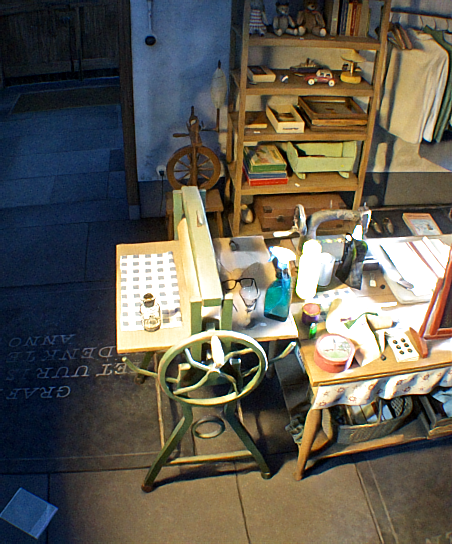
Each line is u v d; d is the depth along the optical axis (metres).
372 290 2.041
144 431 2.387
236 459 2.292
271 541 1.966
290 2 2.980
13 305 3.028
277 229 3.519
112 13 5.827
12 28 5.707
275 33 2.778
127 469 2.230
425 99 3.107
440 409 2.203
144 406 2.502
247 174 3.316
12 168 4.394
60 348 2.777
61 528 1.967
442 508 2.052
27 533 1.931
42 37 5.854
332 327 1.851
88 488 2.131
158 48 3.056
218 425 2.430
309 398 2.334
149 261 1.992
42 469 2.186
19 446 2.272
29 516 1.995
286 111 3.322
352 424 2.226
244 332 1.716
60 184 4.168
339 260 2.089
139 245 2.074
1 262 3.350
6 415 2.405
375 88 2.951
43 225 3.698
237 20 3.014
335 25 2.830
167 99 3.272
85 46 6.025
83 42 5.990
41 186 4.142
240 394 1.717
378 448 2.324
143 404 2.512
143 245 2.075
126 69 3.096
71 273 3.281
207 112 3.368
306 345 1.804
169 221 3.402
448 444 2.324
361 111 3.167
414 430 2.225
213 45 3.094
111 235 3.615
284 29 2.800
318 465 2.258
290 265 2.079
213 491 2.151
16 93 5.957
